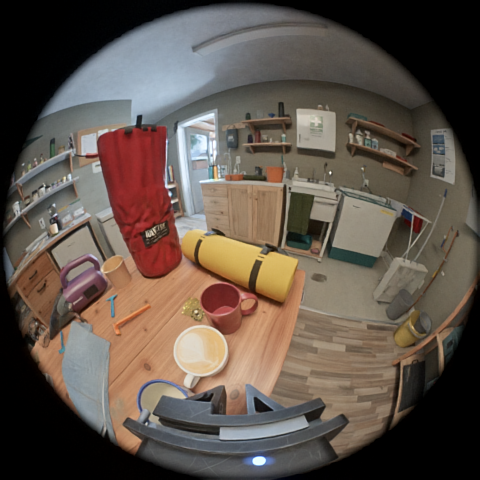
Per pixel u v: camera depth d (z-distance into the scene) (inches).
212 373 6.18
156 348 8.76
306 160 60.98
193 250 16.28
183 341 8.03
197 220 111.80
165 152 12.97
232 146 69.78
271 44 13.98
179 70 26.59
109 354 6.55
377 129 30.72
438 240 16.60
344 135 44.55
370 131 35.60
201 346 7.84
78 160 27.23
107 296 12.64
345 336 30.21
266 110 54.28
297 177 64.64
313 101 41.45
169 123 79.79
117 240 43.79
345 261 60.12
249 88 48.94
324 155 55.25
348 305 39.77
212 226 80.56
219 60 24.81
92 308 10.35
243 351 9.32
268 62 26.28
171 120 77.70
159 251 15.42
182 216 121.01
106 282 13.46
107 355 6.35
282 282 11.21
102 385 3.35
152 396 4.03
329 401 14.71
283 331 10.67
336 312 38.53
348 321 34.39
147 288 14.85
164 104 56.91
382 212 40.50
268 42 13.00
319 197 45.73
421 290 22.75
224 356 7.24
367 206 43.49
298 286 15.12
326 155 54.75
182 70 27.22
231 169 82.13
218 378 7.26
